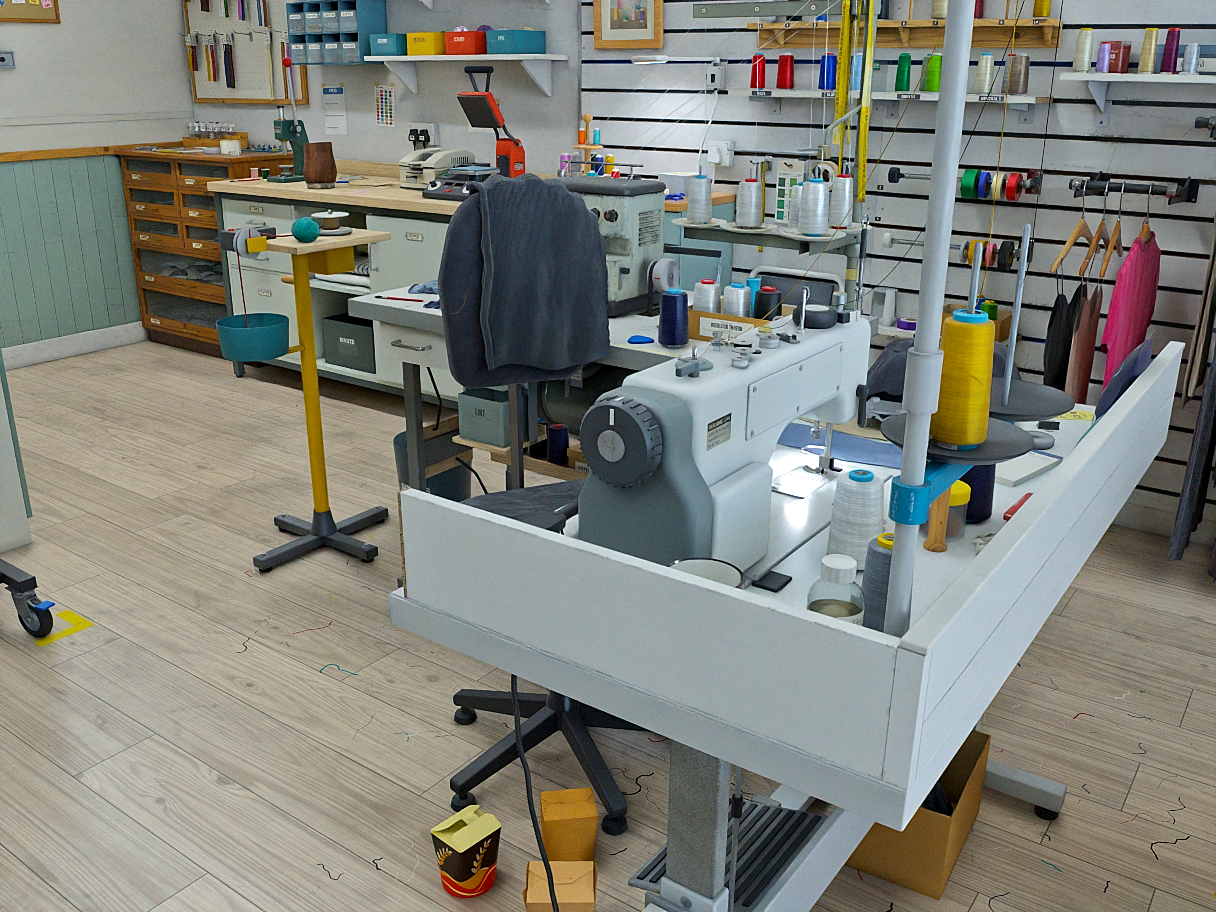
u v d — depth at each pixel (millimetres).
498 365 2000
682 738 957
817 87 3428
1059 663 2476
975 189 3116
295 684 2378
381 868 1826
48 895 1751
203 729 2210
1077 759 2124
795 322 1353
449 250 1922
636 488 1092
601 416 1056
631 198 2303
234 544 3082
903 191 3357
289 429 4078
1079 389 2908
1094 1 2895
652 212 2375
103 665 2445
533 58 3827
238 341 2683
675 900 1146
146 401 4419
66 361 5030
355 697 2331
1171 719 2256
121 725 2219
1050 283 3171
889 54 3264
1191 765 2102
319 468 2989
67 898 1745
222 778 2056
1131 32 2863
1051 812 1945
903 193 3359
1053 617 2688
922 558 1240
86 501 3383
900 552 828
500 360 2000
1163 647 2544
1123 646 2549
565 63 3990
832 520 1205
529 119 4159
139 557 2994
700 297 2150
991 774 1991
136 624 2629
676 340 2081
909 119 3283
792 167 3465
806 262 3619
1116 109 2938
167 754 2126
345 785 2041
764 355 1215
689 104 3715
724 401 1126
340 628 2621
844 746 859
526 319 1998
